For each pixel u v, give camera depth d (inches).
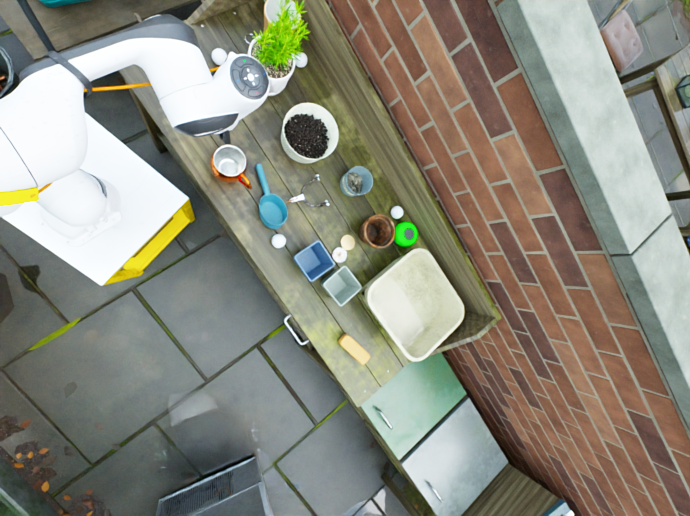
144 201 44.68
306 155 44.43
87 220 30.81
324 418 82.08
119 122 67.22
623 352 37.15
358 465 84.95
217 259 73.52
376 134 44.97
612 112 28.14
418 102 39.48
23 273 62.42
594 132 27.42
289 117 43.00
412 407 62.79
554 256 36.90
